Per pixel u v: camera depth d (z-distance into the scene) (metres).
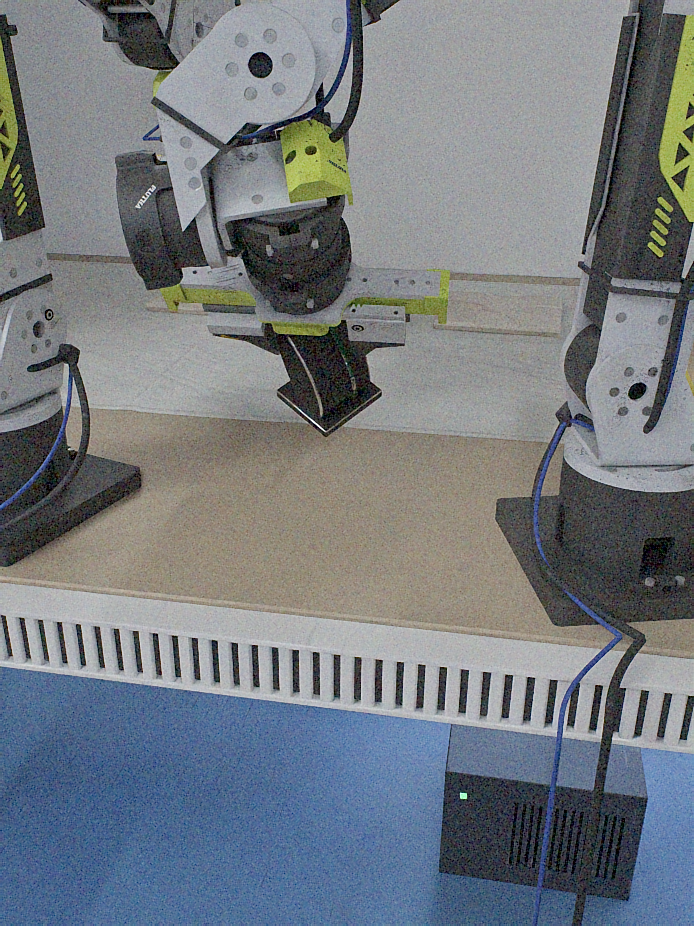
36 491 0.651
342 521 0.667
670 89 0.464
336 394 0.679
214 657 0.555
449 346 1.053
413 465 0.757
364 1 0.438
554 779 0.498
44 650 0.578
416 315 1.172
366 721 1.490
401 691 0.540
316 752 1.424
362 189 1.372
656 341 0.524
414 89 1.302
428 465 0.757
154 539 0.641
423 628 0.552
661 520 0.553
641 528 0.556
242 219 0.489
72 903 1.170
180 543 0.636
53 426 0.652
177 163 0.464
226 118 0.456
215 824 1.291
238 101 0.453
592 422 0.594
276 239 0.483
